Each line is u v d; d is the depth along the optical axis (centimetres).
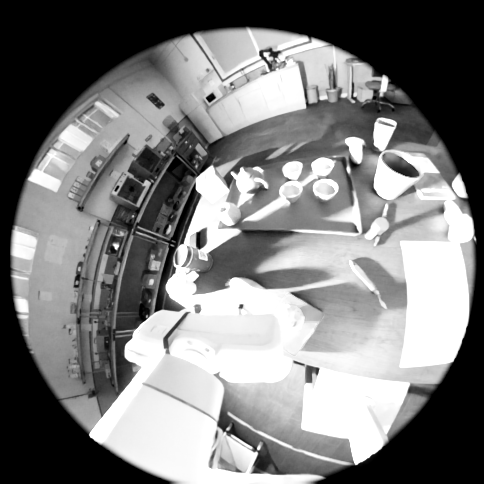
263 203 37.3
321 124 115.1
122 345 159.3
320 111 122.1
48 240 61.0
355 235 21.9
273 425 59.8
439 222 10.2
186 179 196.9
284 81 99.6
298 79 89.4
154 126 149.2
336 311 21.3
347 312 20.0
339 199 25.7
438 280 9.6
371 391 16.2
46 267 60.2
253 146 172.2
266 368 8.7
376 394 14.9
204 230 49.1
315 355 20.6
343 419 15.8
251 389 81.7
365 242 21.1
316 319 20.5
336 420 17.0
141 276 187.9
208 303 38.4
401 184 12.8
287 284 28.2
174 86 129.7
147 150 134.0
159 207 217.6
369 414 10.9
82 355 89.3
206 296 39.5
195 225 53.6
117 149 109.3
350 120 91.3
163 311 16.4
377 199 20.5
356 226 22.1
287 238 31.1
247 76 116.5
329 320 21.5
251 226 37.3
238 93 136.9
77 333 82.0
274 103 147.7
